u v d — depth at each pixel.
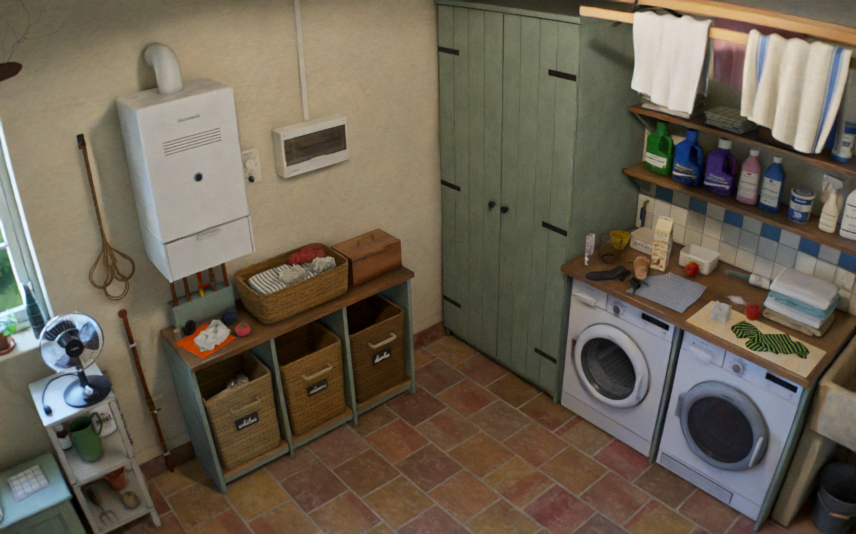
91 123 2.519
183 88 2.592
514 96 3.233
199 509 3.072
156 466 3.241
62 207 2.548
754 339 2.654
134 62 2.553
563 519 3.005
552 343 3.580
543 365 3.691
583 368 3.432
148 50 2.541
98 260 2.691
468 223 3.808
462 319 4.141
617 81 3.115
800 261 2.941
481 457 3.393
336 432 3.579
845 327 2.717
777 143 2.667
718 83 3.007
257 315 3.071
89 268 2.710
